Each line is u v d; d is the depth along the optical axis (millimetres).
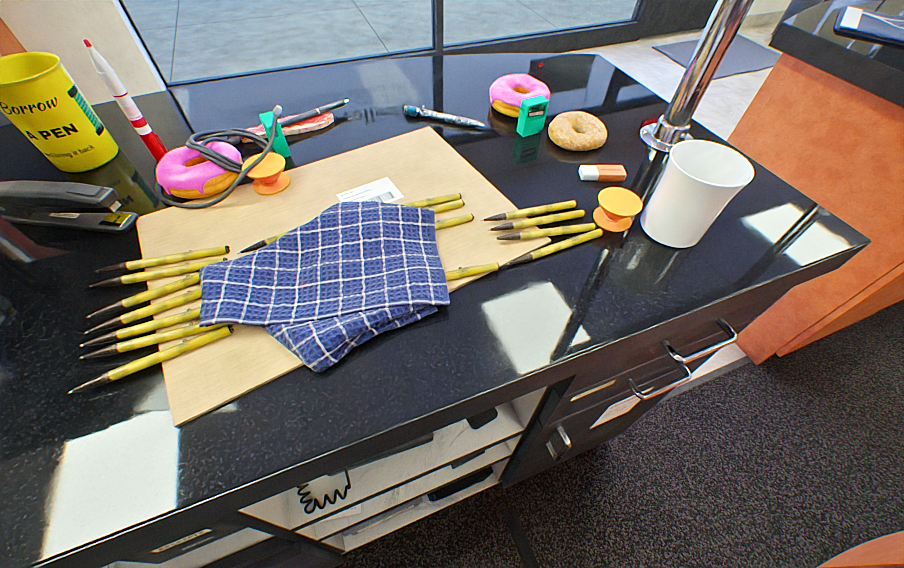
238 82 716
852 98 943
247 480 307
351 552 1016
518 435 697
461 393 355
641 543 1043
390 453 639
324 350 355
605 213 490
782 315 1245
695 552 1033
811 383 1342
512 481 983
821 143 1025
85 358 368
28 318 394
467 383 361
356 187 529
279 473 314
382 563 1003
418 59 795
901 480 1154
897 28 949
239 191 518
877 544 917
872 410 1286
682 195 424
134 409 339
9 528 284
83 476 306
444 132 626
